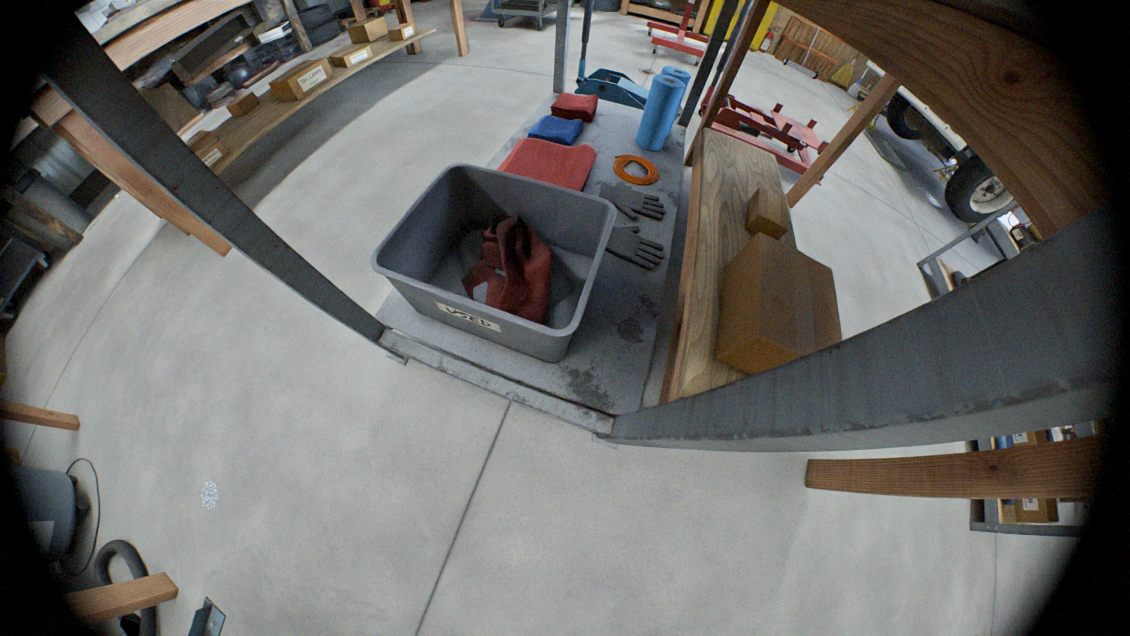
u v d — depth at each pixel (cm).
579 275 70.1
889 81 57.2
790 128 109.0
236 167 113.7
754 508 60.8
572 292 67.8
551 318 64.4
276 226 93.7
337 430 63.7
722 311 60.3
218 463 54.1
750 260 54.6
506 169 83.1
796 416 13.0
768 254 51.7
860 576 49.6
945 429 6.3
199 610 32.2
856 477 49.0
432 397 70.0
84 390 51.1
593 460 65.8
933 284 107.3
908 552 50.7
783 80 230.6
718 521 59.5
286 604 41.9
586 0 97.1
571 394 57.4
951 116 11.7
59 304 64.1
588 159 85.5
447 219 64.9
